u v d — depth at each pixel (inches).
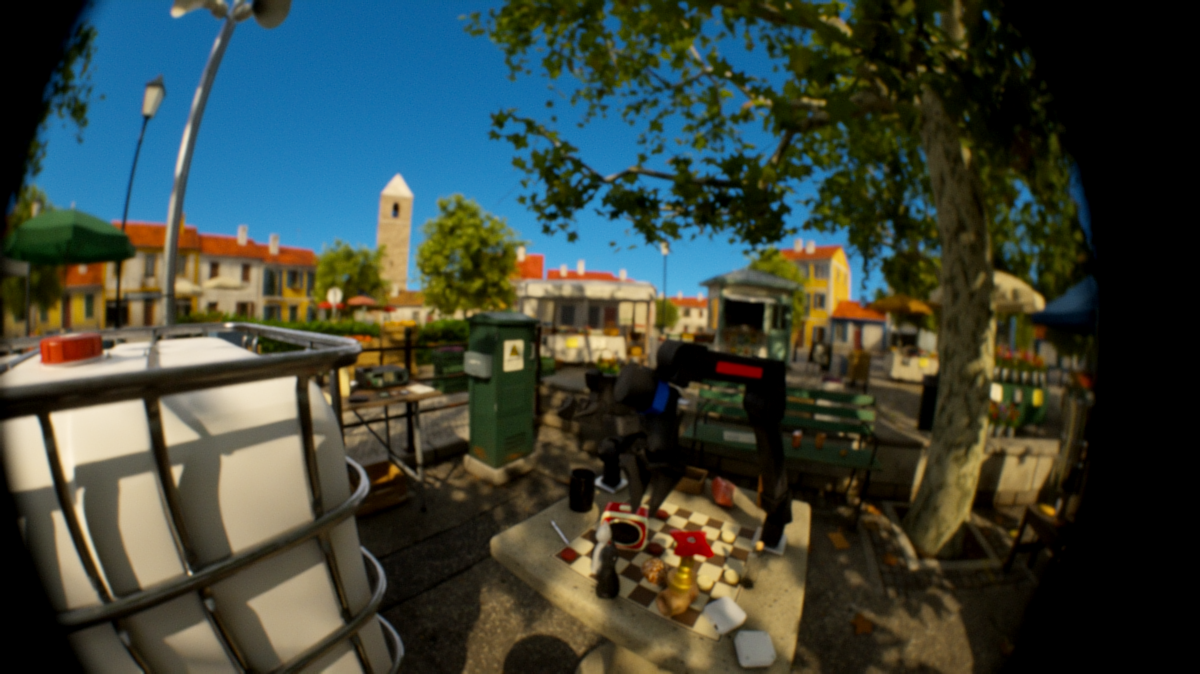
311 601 13.99
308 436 14.67
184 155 34.45
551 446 130.68
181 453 8.51
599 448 39.46
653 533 29.86
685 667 15.00
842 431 72.54
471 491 92.26
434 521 75.22
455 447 116.56
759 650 13.55
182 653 4.77
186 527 7.43
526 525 31.43
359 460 91.40
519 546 27.99
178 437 8.61
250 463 12.00
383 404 67.41
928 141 39.56
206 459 9.72
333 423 18.62
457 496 88.62
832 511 68.37
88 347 7.10
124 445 5.60
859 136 142.01
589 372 35.17
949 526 31.47
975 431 30.18
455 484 95.33
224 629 7.54
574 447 131.23
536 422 152.88
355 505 17.40
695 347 20.80
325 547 15.16
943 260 43.31
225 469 10.57
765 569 21.95
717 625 16.86
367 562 22.41
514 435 103.01
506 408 98.96
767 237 155.66
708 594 20.65
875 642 24.19
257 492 12.06
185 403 9.73
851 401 72.61
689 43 93.52
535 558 26.42
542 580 24.15
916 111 32.48
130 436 6.07
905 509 54.90
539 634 44.82
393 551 61.22
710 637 16.42
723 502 32.15
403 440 112.44
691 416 112.69
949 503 33.49
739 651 14.08
